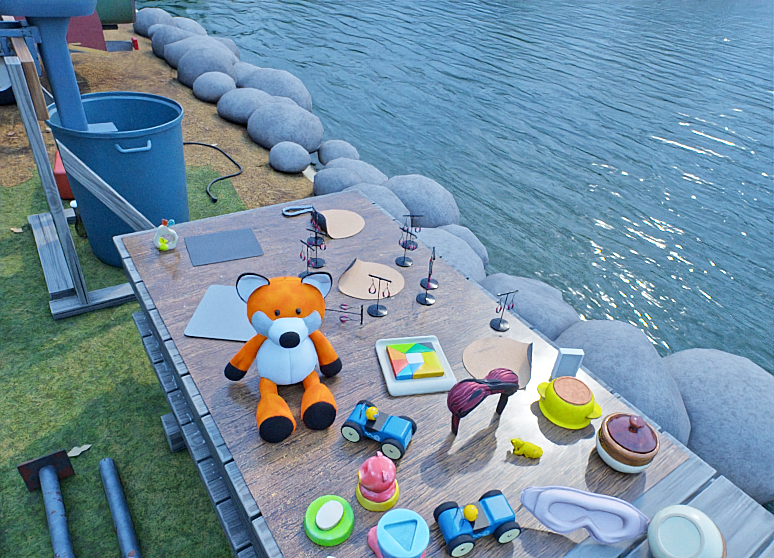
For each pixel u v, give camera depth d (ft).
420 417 4.117
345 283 5.412
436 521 3.378
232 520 4.345
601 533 3.366
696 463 4.031
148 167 7.455
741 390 6.842
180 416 5.134
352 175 10.796
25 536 4.857
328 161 13.622
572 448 4.018
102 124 7.687
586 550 3.384
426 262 5.914
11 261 8.126
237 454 3.691
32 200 9.634
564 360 4.479
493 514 3.301
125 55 17.723
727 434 6.619
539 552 3.333
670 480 3.882
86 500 5.188
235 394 4.121
